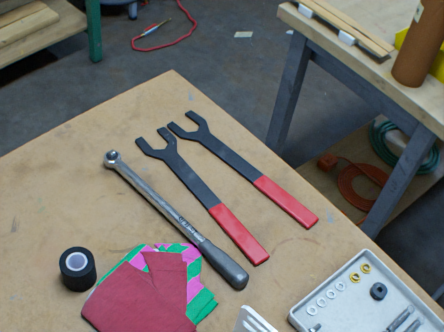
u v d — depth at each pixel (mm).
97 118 1052
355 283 901
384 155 1933
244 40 2536
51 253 899
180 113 1070
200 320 852
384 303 886
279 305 876
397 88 1105
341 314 872
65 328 837
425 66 1052
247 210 963
